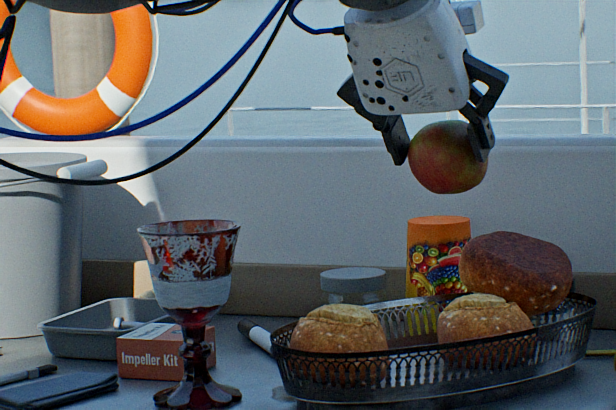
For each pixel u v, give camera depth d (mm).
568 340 1490
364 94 1456
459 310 1512
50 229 1805
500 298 1547
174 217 1932
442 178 1478
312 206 1865
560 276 1555
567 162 1749
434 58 1401
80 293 1877
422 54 1402
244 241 1903
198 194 1917
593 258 1752
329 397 1404
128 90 4838
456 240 1678
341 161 1845
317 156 1855
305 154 1860
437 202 1809
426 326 1685
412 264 1693
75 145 1974
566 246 1761
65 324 1744
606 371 1549
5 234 1784
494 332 1488
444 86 1415
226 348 1715
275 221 1885
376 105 1456
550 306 1558
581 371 1553
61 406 1498
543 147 1759
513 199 1777
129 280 1936
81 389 1520
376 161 1829
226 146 1898
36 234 1795
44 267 1807
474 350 1489
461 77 1413
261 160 1881
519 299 1550
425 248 1680
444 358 1509
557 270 1559
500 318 1497
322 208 1861
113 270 1942
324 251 1867
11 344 1779
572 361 1509
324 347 1435
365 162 1834
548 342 1465
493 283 1560
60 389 1519
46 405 1488
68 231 1827
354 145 1840
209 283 1453
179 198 1927
